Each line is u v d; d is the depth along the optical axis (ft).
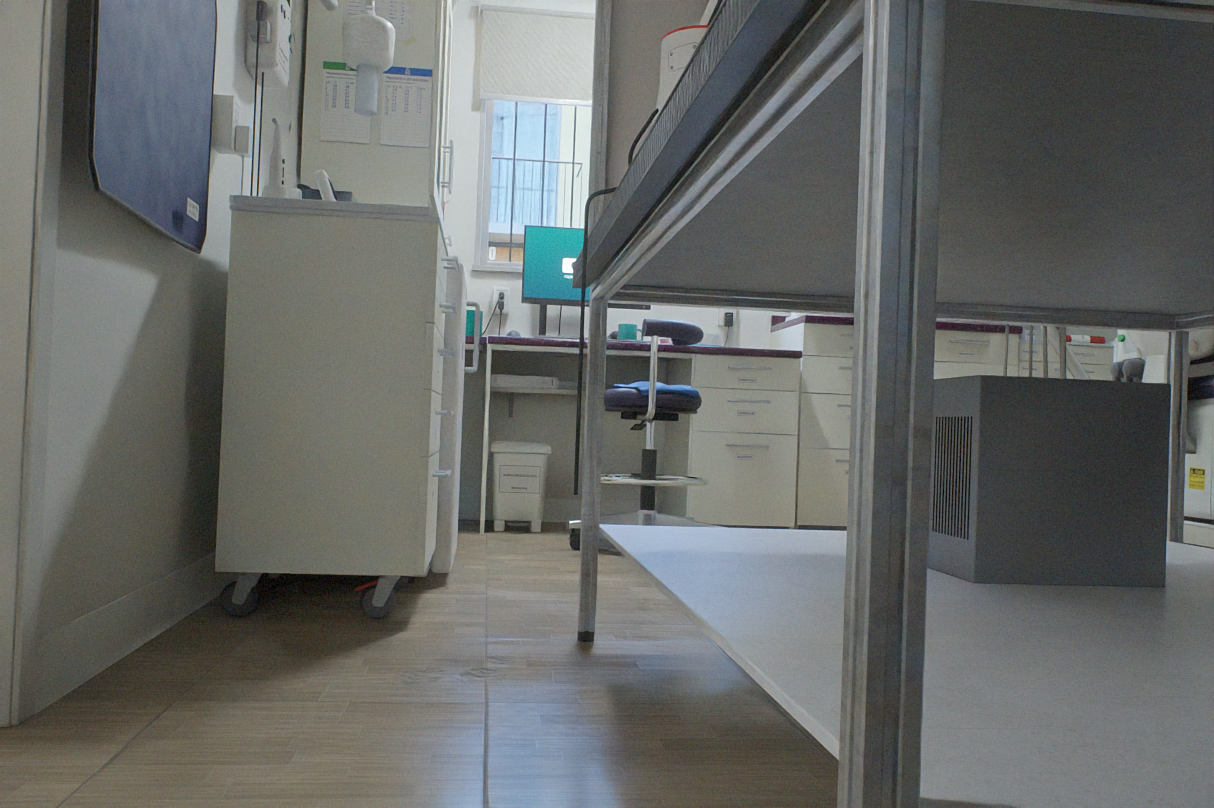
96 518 5.296
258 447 6.789
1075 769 2.020
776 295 6.710
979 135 3.065
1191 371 9.382
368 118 10.183
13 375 4.388
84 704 4.745
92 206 5.079
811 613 3.660
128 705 4.756
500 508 12.875
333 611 7.228
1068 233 4.444
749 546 5.715
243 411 6.781
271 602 7.480
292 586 8.208
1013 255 5.020
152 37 5.399
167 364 6.359
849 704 1.793
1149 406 4.695
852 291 6.492
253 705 4.834
